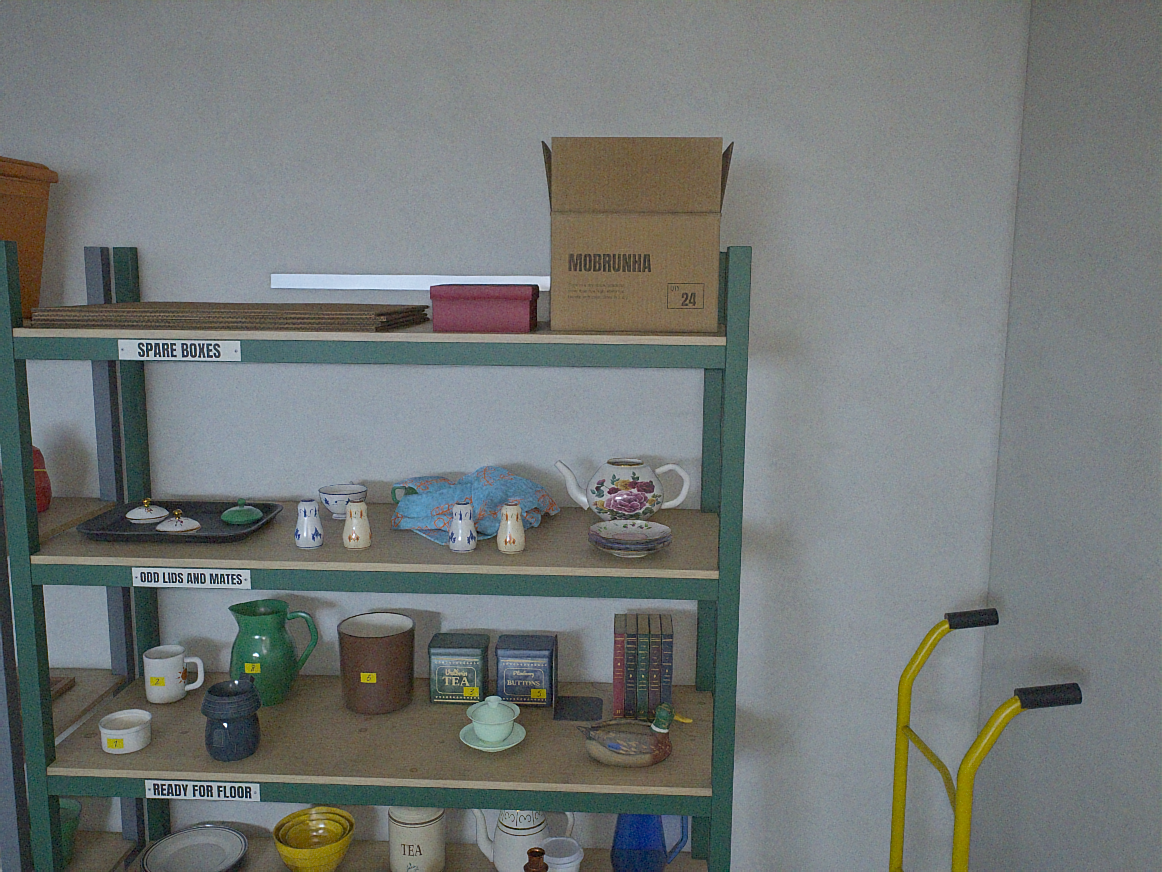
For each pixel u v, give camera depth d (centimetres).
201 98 203.3
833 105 197.9
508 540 175.5
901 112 197.5
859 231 201.3
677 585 167.8
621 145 166.2
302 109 202.7
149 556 172.6
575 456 211.0
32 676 175.5
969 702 215.3
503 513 175.9
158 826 224.5
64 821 220.3
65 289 210.6
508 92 200.3
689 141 165.5
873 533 210.6
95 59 203.1
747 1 195.6
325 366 210.5
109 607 217.1
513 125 201.3
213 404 212.9
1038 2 189.8
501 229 204.5
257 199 205.9
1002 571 203.2
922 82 196.4
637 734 179.5
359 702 200.3
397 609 218.0
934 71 196.0
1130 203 153.6
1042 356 185.3
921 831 220.3
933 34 195.0
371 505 211.5
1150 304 147.2
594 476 196.6
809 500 210.2
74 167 206.6
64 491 217.4
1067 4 177.1
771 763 219.5
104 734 183.3
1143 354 149.0
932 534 210.1
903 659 214.5
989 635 209.8
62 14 202.0
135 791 178.2
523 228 204.3
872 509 209.9
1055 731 177.1
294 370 211.0
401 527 190.5
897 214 200.5
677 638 216.1
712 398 204.1
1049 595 180.5
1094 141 165.9
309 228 206.3
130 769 178.1
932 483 208.4
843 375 205.9
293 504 211.8
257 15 200.3
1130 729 151.0
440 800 175.8
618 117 200.1
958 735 216.5
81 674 219.5
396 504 212.7
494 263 205.6
